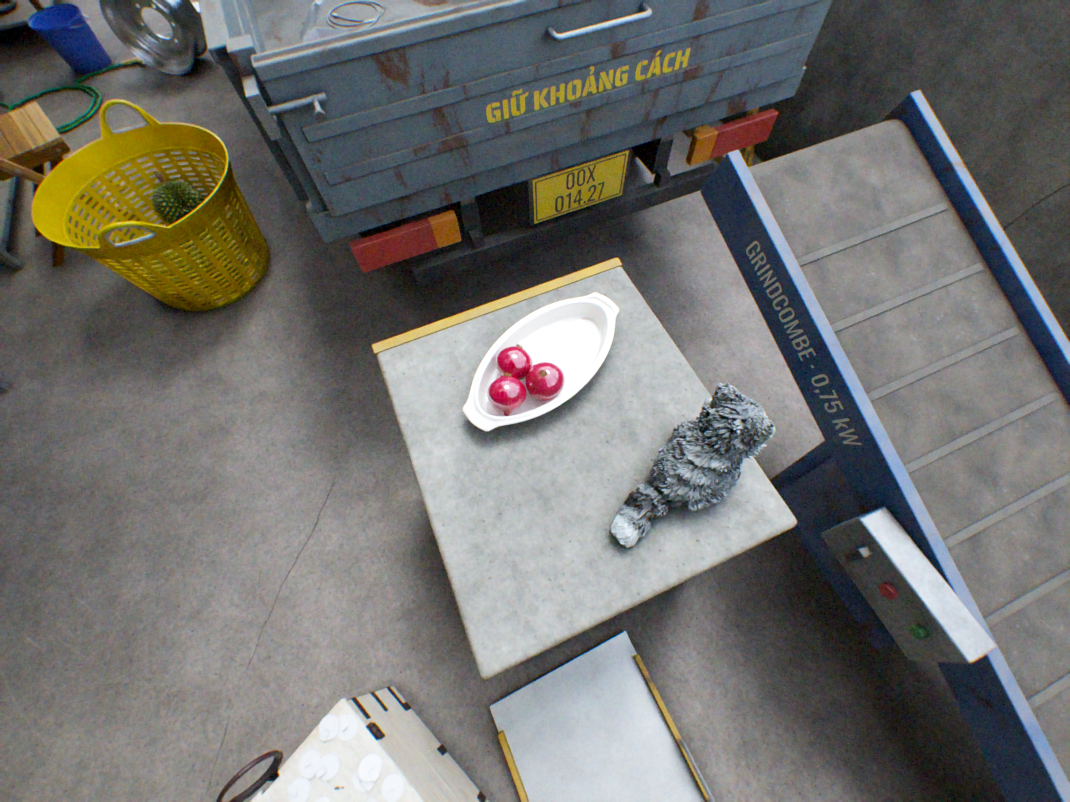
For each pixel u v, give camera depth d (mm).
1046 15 1321
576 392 913
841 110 1963
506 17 986
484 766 1305
